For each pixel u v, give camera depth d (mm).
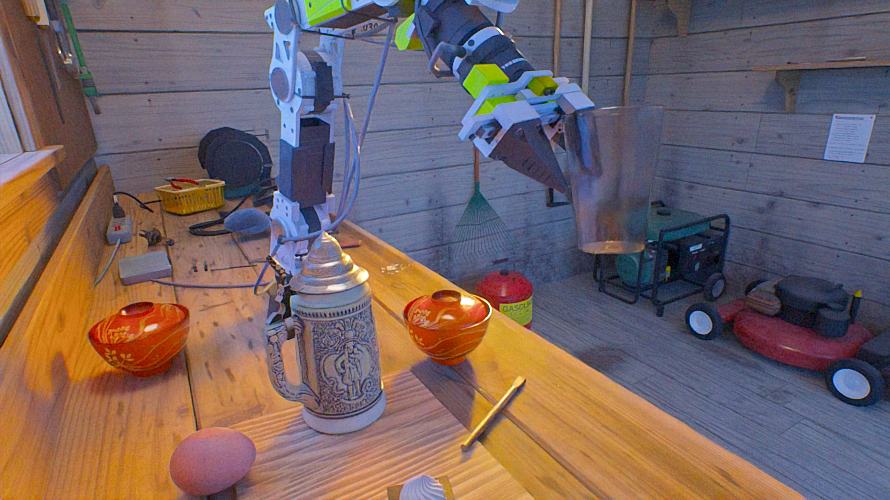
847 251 2386
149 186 1927
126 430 558
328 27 611
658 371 2217
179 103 1900
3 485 391
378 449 508
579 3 2706
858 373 1895
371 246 1162
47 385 554
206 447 443
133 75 1804
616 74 2989
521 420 549
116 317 643
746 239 2784
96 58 1738
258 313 837
